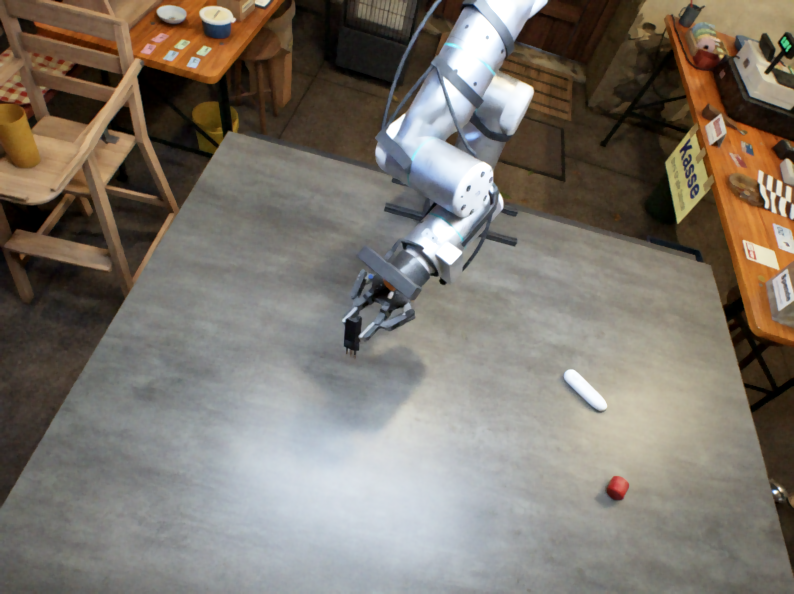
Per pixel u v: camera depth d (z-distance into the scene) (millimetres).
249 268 1285
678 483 1201
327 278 1320
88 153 1303
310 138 2709
